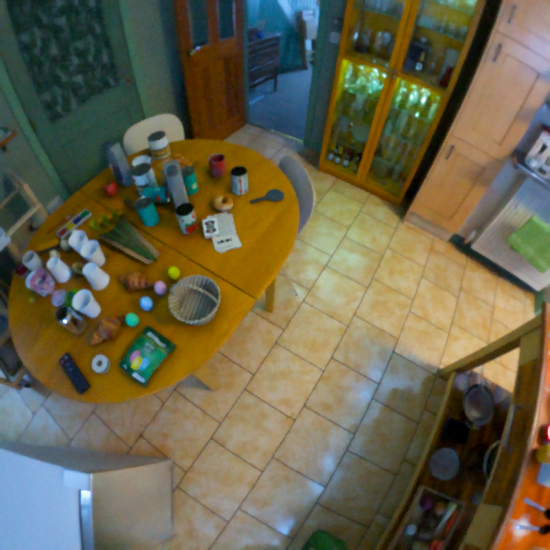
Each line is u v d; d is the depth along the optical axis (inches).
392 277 76.82
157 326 36.14
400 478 50.86
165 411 56.43
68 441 50.14
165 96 79.60
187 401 57.96
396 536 37.86
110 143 43.06
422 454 48.96
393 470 51.84
